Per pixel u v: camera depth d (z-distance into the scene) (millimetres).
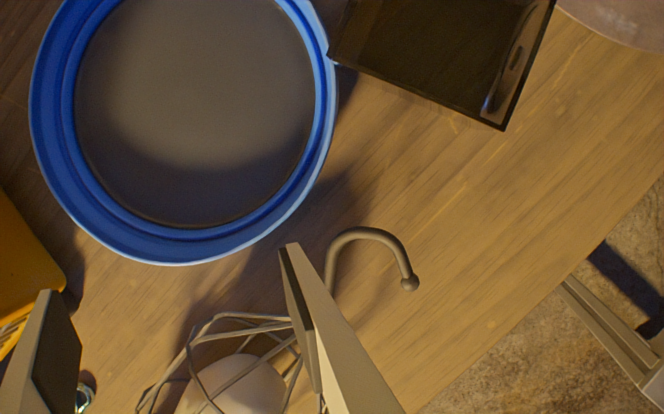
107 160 314
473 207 297
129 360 338
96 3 292
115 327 335
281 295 318
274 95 296
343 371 93
